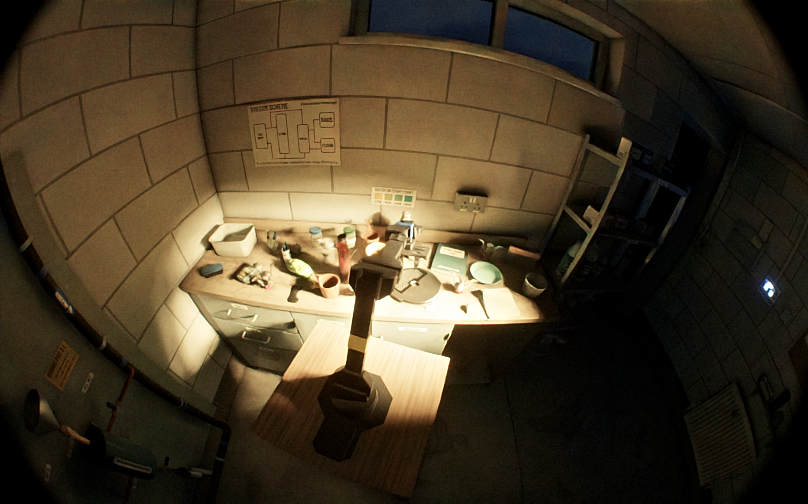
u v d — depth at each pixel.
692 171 0.965
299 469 0.918
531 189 1.054
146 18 0.273
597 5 0.445
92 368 0.297
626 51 0.546
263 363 1.255
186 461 0.573
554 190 1.047
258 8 0.550
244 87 0.770
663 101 0.634
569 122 0.831
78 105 0.201
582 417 1.167
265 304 0.846
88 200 0.344
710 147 0.779
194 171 0.878
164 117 0.605
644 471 0.623
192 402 0.779
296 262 0.950
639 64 0.563
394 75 0.779
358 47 0.706
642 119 0.737
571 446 1.005
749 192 0.483
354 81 0.793
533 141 0.910
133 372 0.422
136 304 0.575
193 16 0.481
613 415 1.114
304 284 0.938
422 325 0.900
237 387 1.245
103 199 0.408
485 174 1.025
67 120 0.181
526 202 1.099
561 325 1.304
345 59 0.735
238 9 0.532
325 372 0.682
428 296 0.925
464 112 0.860
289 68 0.742
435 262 1.089
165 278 0.750
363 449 0.501
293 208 1.152
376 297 0.482
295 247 1.062
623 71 0.616
